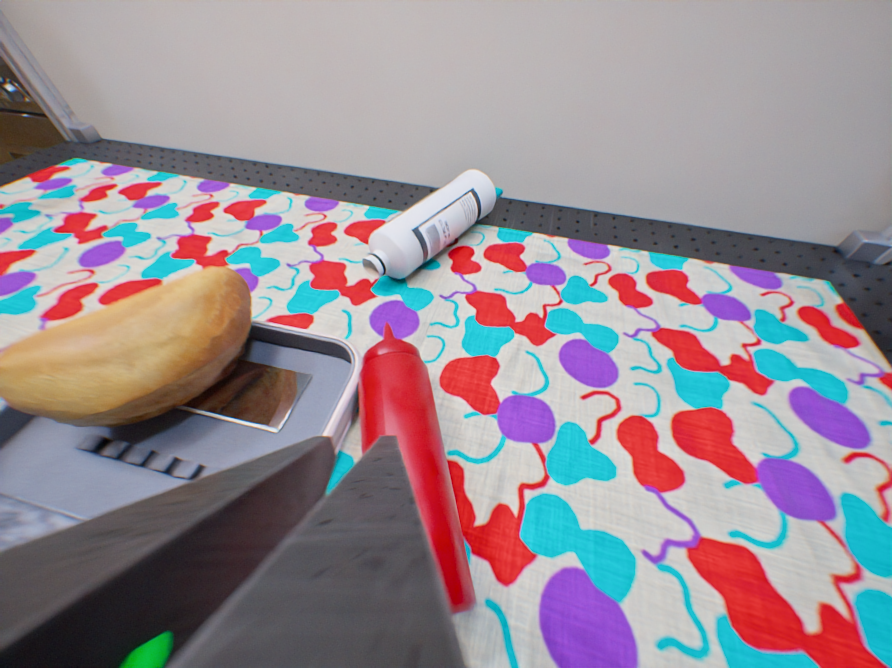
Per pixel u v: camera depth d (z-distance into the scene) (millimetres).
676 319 350
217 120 561
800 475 246
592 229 463
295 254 417
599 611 194
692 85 369
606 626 190
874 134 357
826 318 354
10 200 496
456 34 394
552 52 381
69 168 569
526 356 316
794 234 446
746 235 458
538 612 194
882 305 370
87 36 519
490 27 381
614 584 203
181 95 547
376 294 370
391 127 491
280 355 307
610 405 283
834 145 372
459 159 497
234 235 443
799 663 181
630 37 355
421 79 436
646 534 220
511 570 207
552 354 318
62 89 603
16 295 363
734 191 430
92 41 523
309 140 541
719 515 228
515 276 393
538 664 180
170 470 238
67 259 405
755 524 225
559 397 287
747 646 185
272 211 484
